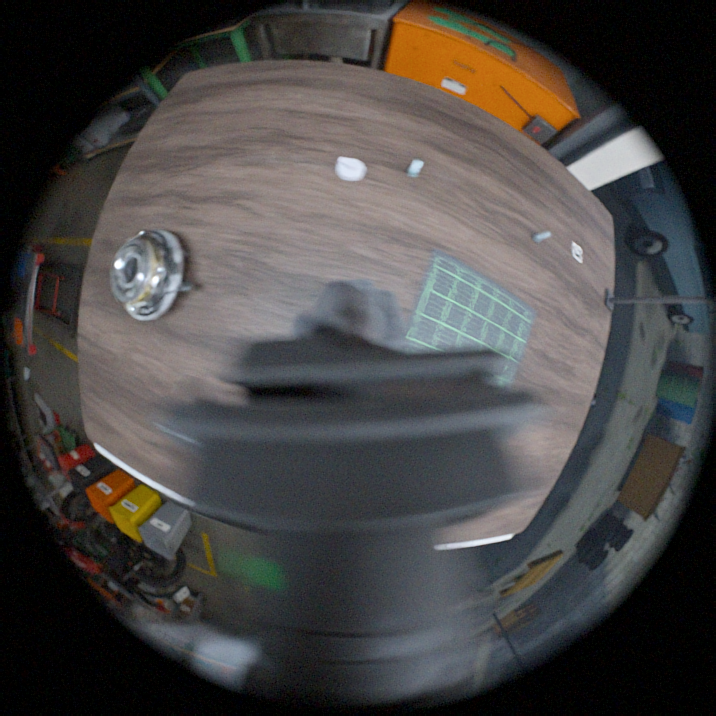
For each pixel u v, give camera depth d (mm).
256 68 256
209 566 1469
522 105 396
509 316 412
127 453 380
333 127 323
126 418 368
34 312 835
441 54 312
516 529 541
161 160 285
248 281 361
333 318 101
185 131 278
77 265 918
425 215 371
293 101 299
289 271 366
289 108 303
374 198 358
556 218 392
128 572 694
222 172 318
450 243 382
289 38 311
